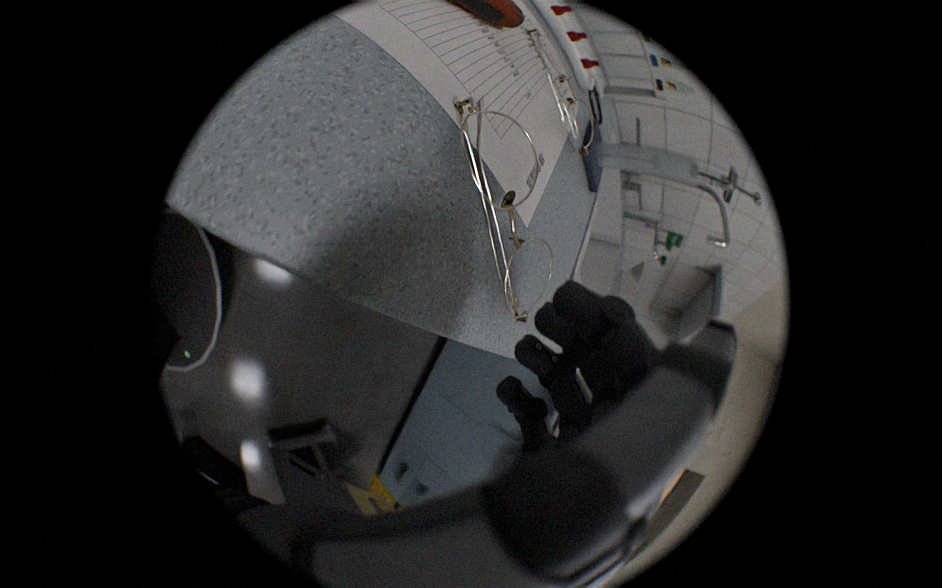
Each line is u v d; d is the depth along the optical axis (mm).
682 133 232
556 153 145
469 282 117
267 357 655
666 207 511
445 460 1060
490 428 1009
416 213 81
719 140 138
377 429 1267
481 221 109
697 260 577
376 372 1150
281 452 596
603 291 682
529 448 71
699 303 701
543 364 75
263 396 647
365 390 1121
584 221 243
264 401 651
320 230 56
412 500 1043
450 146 79
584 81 134
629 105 282
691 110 146
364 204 64
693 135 206
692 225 470
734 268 402
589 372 60
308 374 833
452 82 63
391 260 80
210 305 302
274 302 647
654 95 138
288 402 760
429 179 79
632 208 644
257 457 583
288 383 753
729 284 483
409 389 1391
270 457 657
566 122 144
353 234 65
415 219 81
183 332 213
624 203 603
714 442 538
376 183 64
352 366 1021
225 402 467
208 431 338
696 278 663
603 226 669
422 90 57
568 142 157
